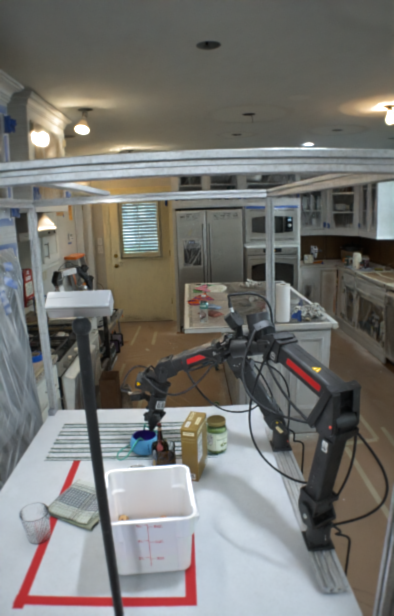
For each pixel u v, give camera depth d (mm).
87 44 1724
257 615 849
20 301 1863
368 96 2693
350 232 6060
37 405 1967
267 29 1641
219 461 1461
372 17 1509
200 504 1236
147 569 965
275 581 938
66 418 1807
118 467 1440
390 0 1372
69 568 991
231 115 3303
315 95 2697
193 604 884
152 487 1129
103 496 649
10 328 1766
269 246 1713
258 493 1275
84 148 4651
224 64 2077
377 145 4935
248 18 1535
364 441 915
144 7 1416
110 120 3301
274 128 3894
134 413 1845
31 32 1551
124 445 1580
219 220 5866
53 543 1076
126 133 3910
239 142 4724
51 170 518
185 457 1337
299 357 999
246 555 1026
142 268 6765
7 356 1747
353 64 2063
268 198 1671
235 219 5864
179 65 2072
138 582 950
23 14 1396
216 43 1844
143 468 1123
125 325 6748
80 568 992
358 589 1831
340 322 6122
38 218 2956
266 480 1339
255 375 1446
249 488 1302
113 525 905
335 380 925
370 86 2456
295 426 3312
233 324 1167
